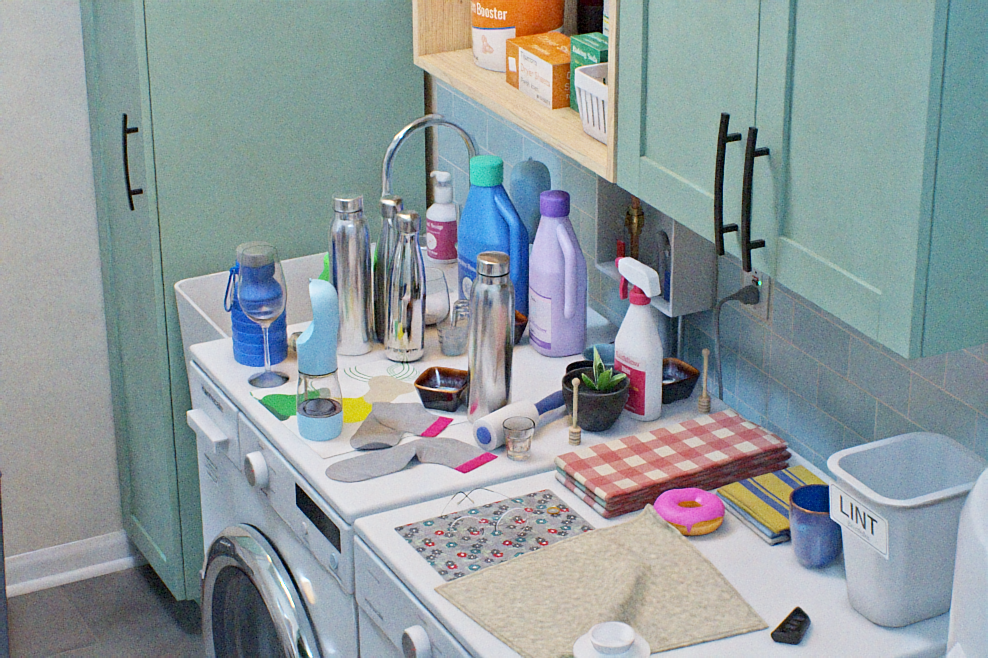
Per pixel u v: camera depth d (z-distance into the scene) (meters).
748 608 2.969
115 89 4.416
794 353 3.504
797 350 3.495
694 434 3.380
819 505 3.103
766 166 2.865
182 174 4.345
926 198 2.583
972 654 2.176
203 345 3.790
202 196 4.383
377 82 4.474
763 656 2.868
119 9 4.289
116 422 4.872
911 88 2.554
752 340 3.612
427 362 3.721
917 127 2.558
